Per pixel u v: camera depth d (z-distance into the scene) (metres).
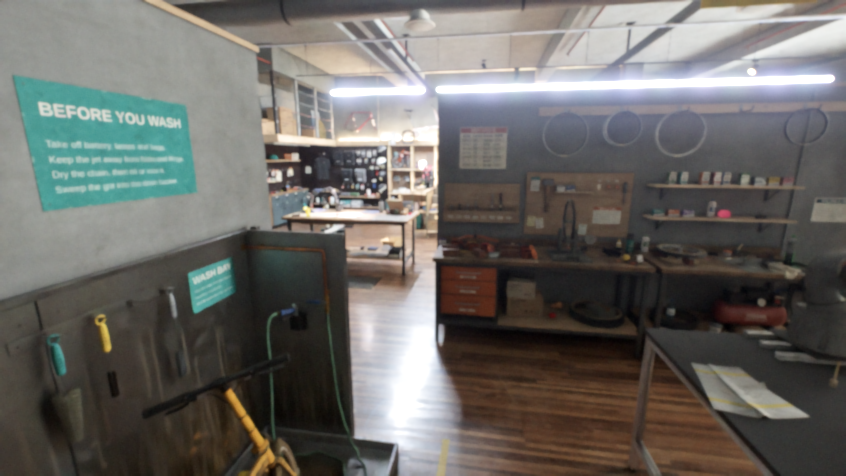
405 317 4.059
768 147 3.281
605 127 3.348
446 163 3.777
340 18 3.673
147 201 1.472
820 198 3.294
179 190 1.621
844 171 3.225
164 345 1.554
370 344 3.474
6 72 1.030
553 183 3.578
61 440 1.183
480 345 3.458
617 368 3.085
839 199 3.271
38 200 1.114
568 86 8.481
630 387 2.831
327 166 10.582
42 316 1.120
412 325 3.867
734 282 3.562
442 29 6.440
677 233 3.554
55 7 1.140
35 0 1.090
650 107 3.350
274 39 7.004
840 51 7.734
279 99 9.732
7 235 1.045
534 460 2.148
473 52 7.853
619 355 3.288
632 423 2.448
